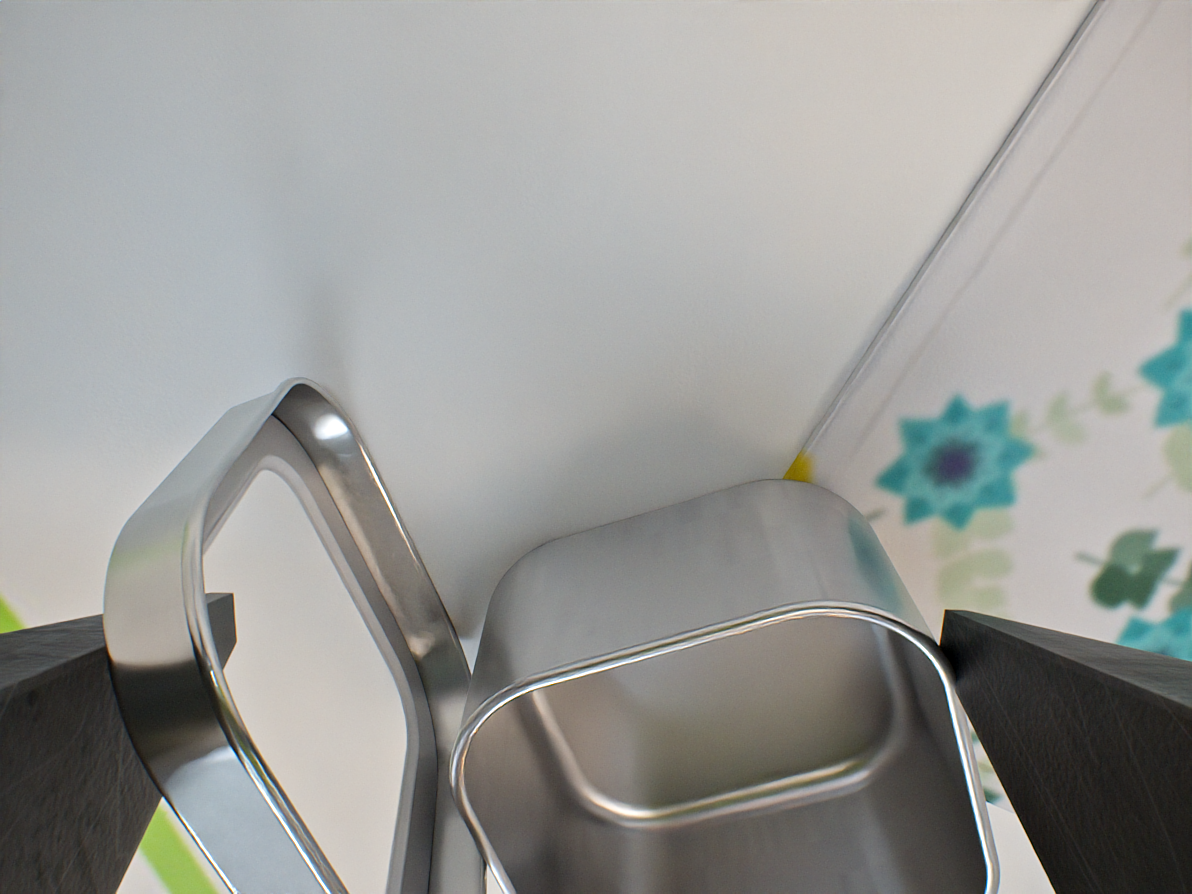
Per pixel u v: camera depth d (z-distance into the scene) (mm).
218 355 118
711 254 116
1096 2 107
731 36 106
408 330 118
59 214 110
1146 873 65
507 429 124
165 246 112
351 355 118
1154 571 136
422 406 122
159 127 107
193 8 102
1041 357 122
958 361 121
